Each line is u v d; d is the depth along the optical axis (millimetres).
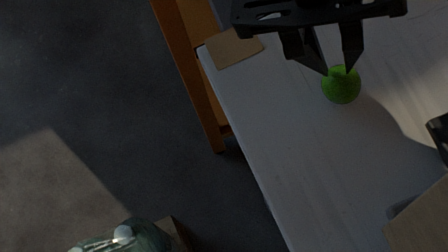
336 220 585
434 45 633
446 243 373
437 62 626
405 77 625
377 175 595
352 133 611
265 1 529
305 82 634
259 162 611
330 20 475
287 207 594
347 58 543
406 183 590
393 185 590
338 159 604
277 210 594
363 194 590
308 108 625
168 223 1323
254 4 532
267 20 498
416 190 586
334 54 641
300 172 604
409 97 617
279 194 599
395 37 640
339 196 592
